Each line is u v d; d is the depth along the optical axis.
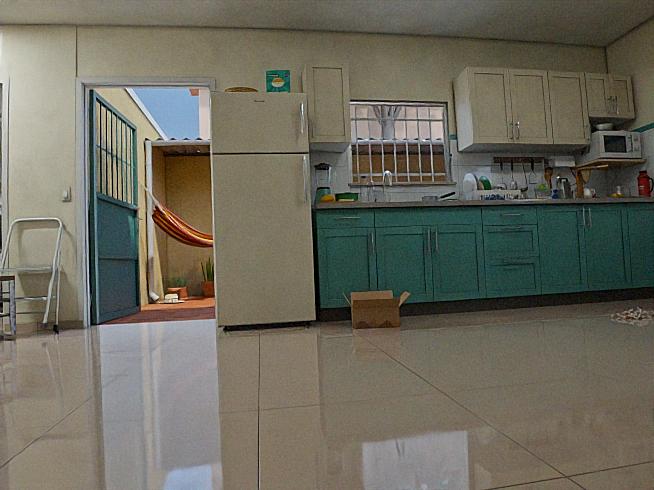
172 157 7.224
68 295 3.533
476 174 4.145
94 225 3.717
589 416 1.145
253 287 3.072
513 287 3.526
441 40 4.167
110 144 4.495
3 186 3.488
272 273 3.098
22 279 3.483
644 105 4.022
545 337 2.285
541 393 1.366
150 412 1.352
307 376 1.727
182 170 7.240
